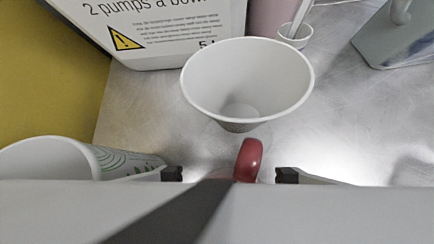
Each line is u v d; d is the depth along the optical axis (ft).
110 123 0.681
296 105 0.254
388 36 0.560
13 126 0.585
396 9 0.452
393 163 0.520
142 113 0.684
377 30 0.589
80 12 0.439
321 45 0.729
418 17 0.471
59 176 0.385
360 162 0.530
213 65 0.377
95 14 0.447
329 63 0.688
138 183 0.181
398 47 0.540
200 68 0.354
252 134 0.602
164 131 0.642
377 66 0.637
